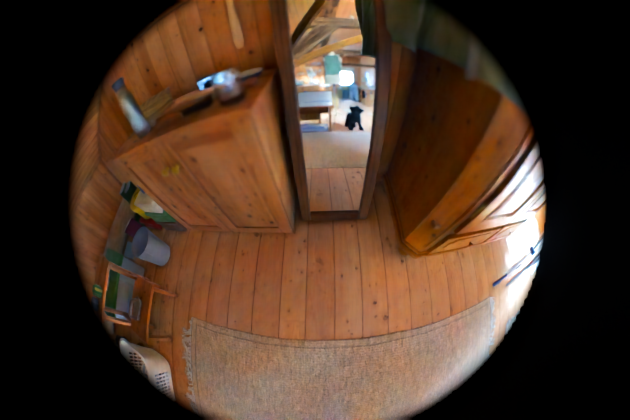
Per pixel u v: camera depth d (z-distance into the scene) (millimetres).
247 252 1001
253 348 681
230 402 445
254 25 397
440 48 234
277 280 900
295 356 654
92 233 727
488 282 655
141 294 608
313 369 605
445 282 756
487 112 219
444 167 469
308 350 670
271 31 428
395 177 930
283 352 669
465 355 428
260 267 946
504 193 285
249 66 555
